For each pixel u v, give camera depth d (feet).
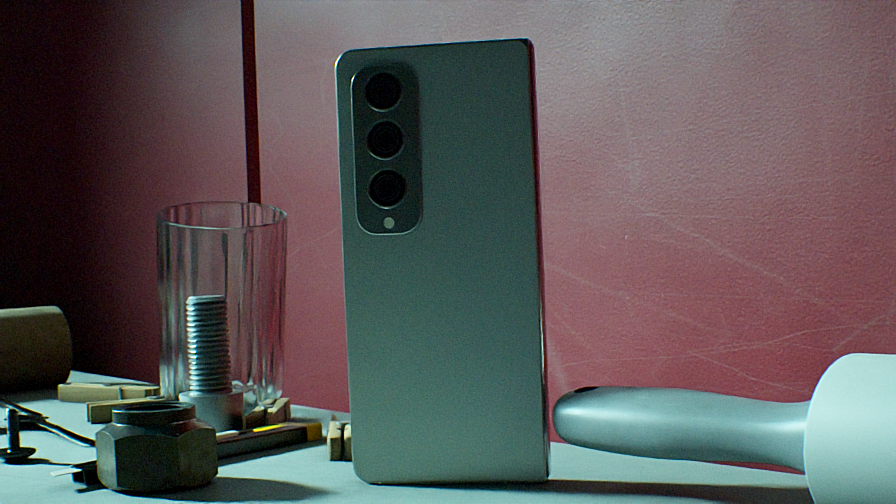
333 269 3.019
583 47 2.398
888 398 1.311
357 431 1.773
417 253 1.749
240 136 3.294
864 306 1.980
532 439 1.728
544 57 2.475
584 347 2.434
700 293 2.223
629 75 2.318
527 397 1.728
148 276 3.699
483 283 1.734
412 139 1.740
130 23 3.718
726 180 2.169
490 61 1.722
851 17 1.969
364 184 1.754
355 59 1.756
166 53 3.564
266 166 3.210
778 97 2.081
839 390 1.355
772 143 2.095
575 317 2.448
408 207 1.744
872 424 1.310
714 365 2.207
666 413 1.545
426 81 1.739
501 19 2.558
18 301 4.432
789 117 2.067
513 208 1.723
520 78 1.715
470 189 1.733
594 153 2.392
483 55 1.723
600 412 1.610
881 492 1.306
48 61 4.159
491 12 2.579
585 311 2.428
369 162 1.752
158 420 1.763
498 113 1.722
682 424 1.525
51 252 4.200
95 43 3.894
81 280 4.037
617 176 2.352
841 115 1.994
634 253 2.331
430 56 1.737
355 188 1.757
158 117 3.613
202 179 3.445
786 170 2.077
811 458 1.356
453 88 1.732
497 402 1.736
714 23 2.170
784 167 2.080
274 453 2.040
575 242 2.439
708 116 2.191
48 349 2.951
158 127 3.615
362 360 1.769
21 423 2.359
